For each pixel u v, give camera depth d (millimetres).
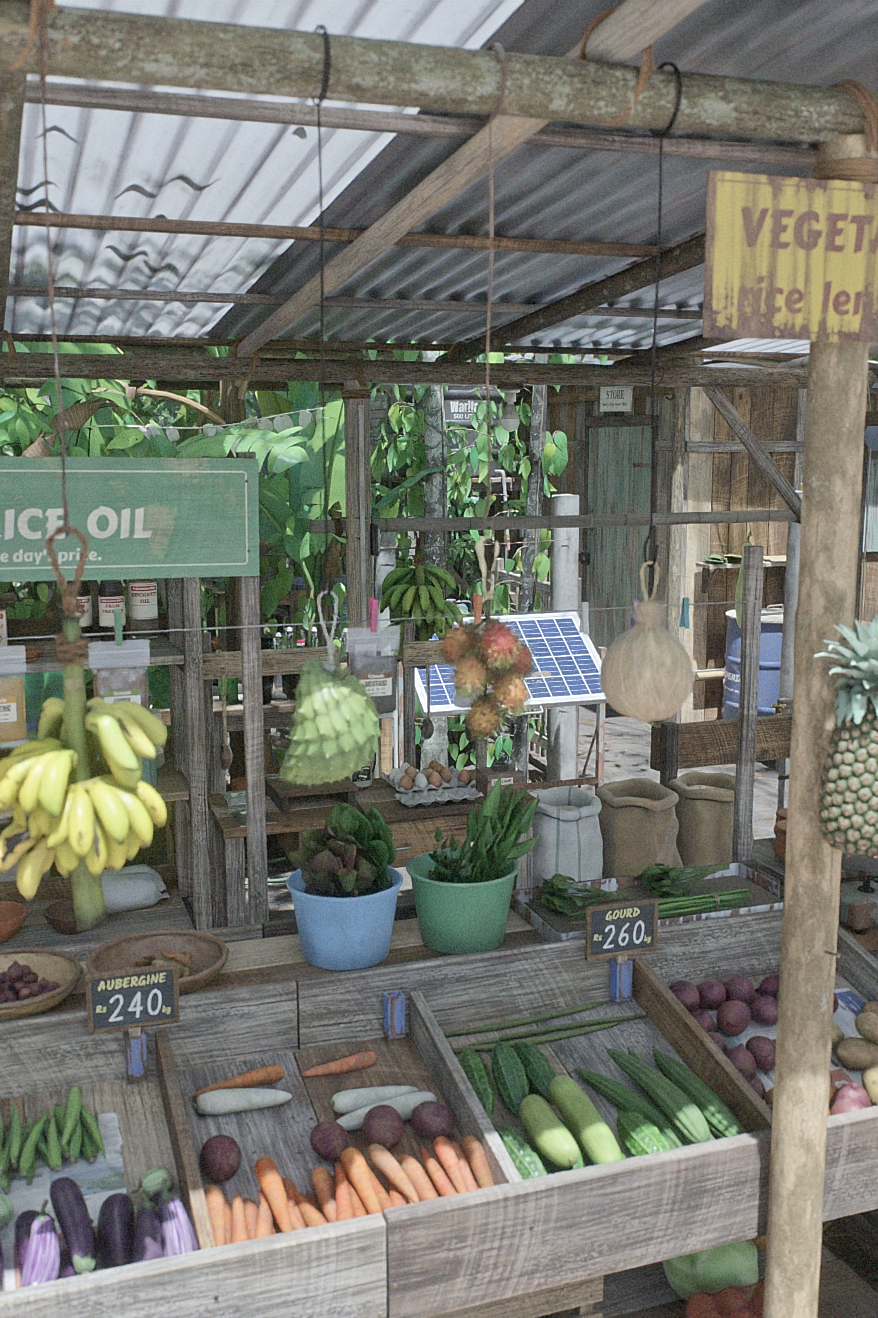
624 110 1534
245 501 2367
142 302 3417
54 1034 2098
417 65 1434
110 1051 2135
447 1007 2335
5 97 1595
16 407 5420
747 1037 2366
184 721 3794
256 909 2519
